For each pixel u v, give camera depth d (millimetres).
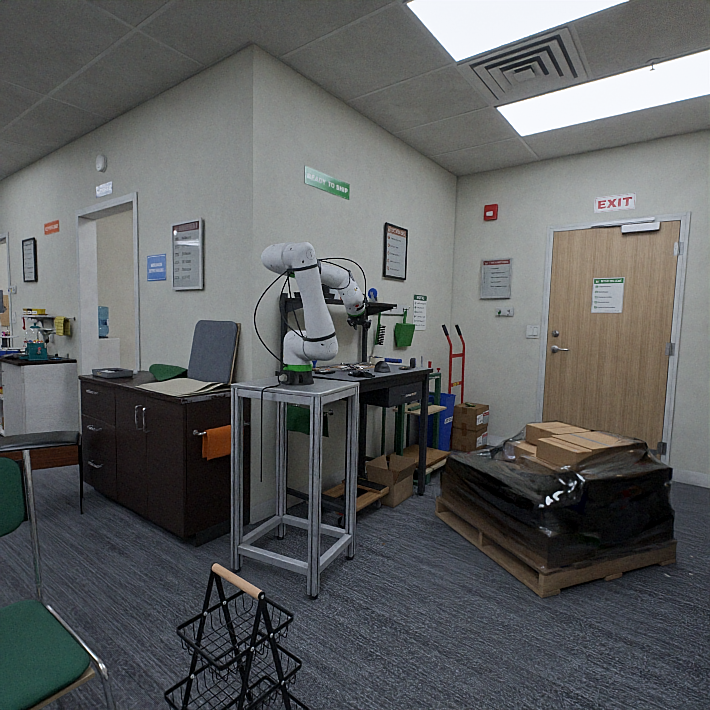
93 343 3967
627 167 3602
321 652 1618
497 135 3487
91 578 2036
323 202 2920
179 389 2384
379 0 2047
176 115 2856
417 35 2291
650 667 1585
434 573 2144
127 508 2773
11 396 3850
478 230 4379
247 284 2521
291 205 2693
